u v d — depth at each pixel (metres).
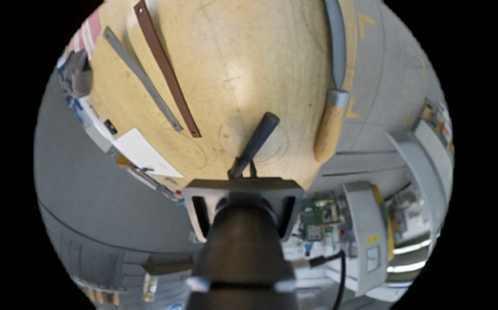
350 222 1.762
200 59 0.074
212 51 0.068
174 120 0.134
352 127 0.798
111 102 0.108
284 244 3.200
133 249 0.236
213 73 0.085
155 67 0.076
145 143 0.199
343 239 1.826
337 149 1.074
